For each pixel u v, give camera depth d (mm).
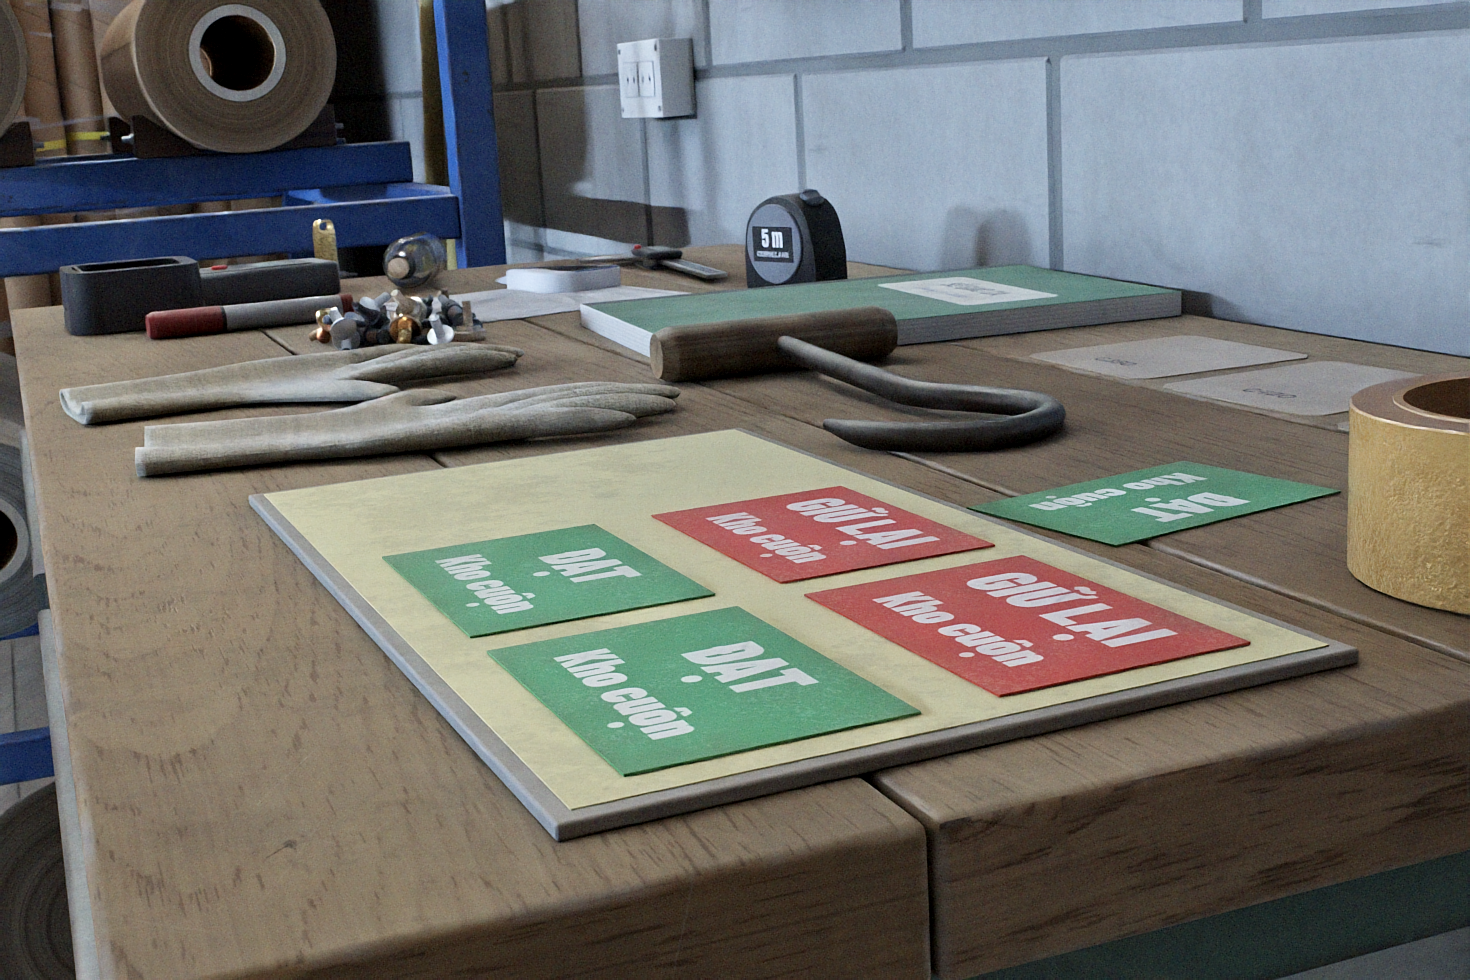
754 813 367
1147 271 1092
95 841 373
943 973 366
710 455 700
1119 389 814
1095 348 930
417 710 441
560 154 2180
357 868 352
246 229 1637
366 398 885
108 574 590
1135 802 375
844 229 1477
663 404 795
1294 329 974
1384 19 886
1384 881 448
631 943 338
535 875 344
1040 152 1186
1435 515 466
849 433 713
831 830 357
